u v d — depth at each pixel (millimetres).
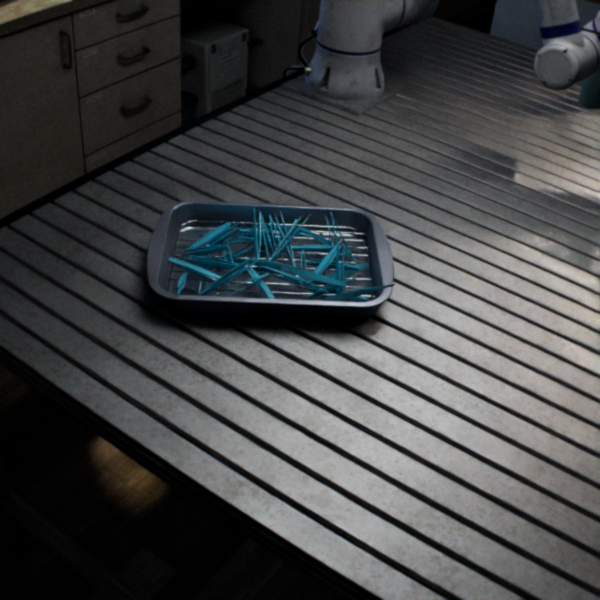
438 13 4377
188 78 3244
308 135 1659
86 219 1346
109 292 1187
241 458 954
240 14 3324
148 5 2348
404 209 1455
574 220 1482
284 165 1545
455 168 1597
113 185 1437
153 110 2606
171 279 1196
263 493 914
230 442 973
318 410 1029
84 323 1126
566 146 1739
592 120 1879
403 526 897
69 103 2256
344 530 881
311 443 983
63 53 2144
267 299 1130
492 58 2169
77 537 1732
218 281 1173
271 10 3218
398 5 1746
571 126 1833
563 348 1168
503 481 954
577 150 1728
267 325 1157
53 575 1644
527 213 1480
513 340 1174
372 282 1235
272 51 3334
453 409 1050
